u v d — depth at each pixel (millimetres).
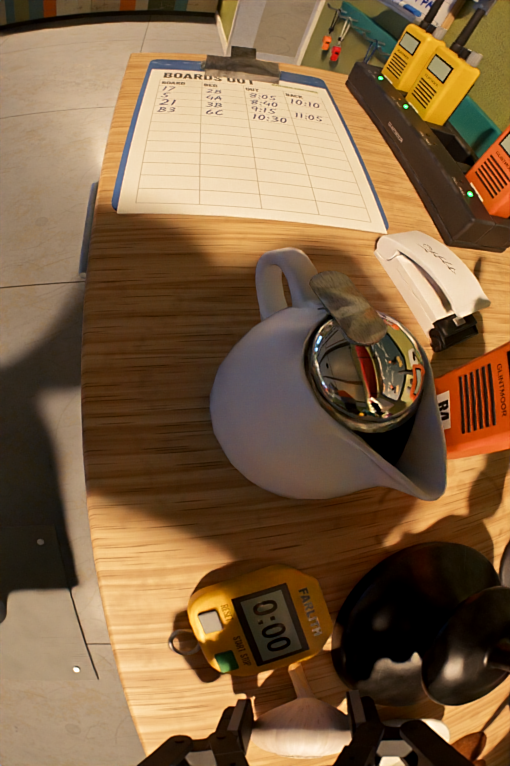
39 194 1292
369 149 359
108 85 1653
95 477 197
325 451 152
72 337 1127
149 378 223
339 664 170
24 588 821
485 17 300
